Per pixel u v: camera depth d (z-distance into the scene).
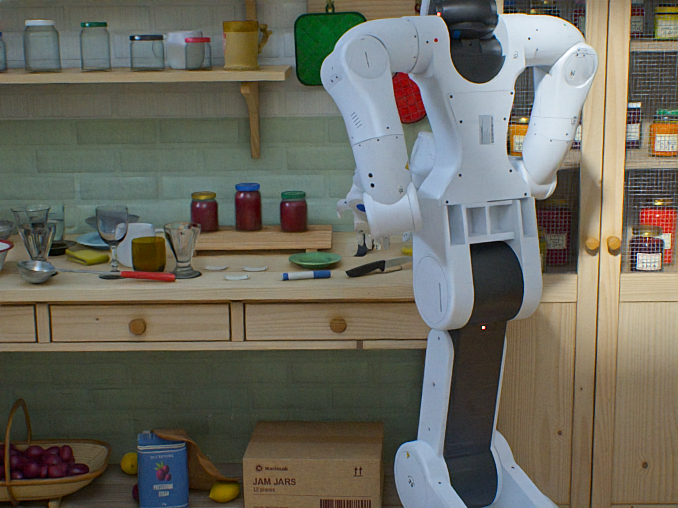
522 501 2.247
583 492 2.951
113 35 3.063
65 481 2.849
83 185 3.148
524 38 2.134
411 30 2.046
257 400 3.273
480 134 2.111
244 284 2.590
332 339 2.616
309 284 2.583
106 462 2.944
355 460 2.831
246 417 3.284
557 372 2.890
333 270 2.711
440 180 2.118
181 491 2.867
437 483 2.229
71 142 3.125
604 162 2.769
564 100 2.226
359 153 1.980
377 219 1.986
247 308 2.602
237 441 3.301
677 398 2.899
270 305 2.599
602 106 2.740
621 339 2.869
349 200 2.347
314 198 3.147
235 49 2.844
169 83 3.085
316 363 3.246
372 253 2.883
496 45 2.139
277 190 3.142
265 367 3.251
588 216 2.797
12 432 3.306
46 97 3.098
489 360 2.221
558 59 2.199
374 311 2.598
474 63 2.105
